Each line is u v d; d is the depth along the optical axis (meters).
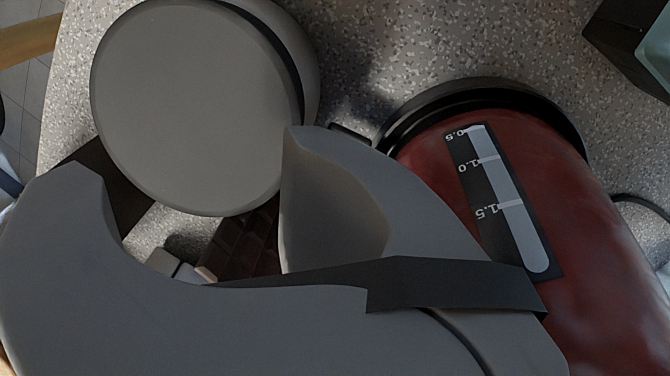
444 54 0.225
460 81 0.225
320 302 0.051
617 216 0.140
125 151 0.194
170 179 0.202
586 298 0.098
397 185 0.082
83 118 0.273
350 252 0.091
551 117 0.221
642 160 0.246
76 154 0.214
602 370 0.080
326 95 0.248
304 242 0.114
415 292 0.053
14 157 1.451
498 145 0.173
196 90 0.172
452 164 0.178
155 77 0.169
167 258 0.321
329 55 0.232
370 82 0.240
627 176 0.256
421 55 0.227
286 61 0.178
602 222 0.127
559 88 0.226
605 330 0.088
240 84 0.168
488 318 0.052
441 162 0.185
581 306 0.097
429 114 0.234
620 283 0.101
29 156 1.437
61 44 0.237
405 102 0.245
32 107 1.287
